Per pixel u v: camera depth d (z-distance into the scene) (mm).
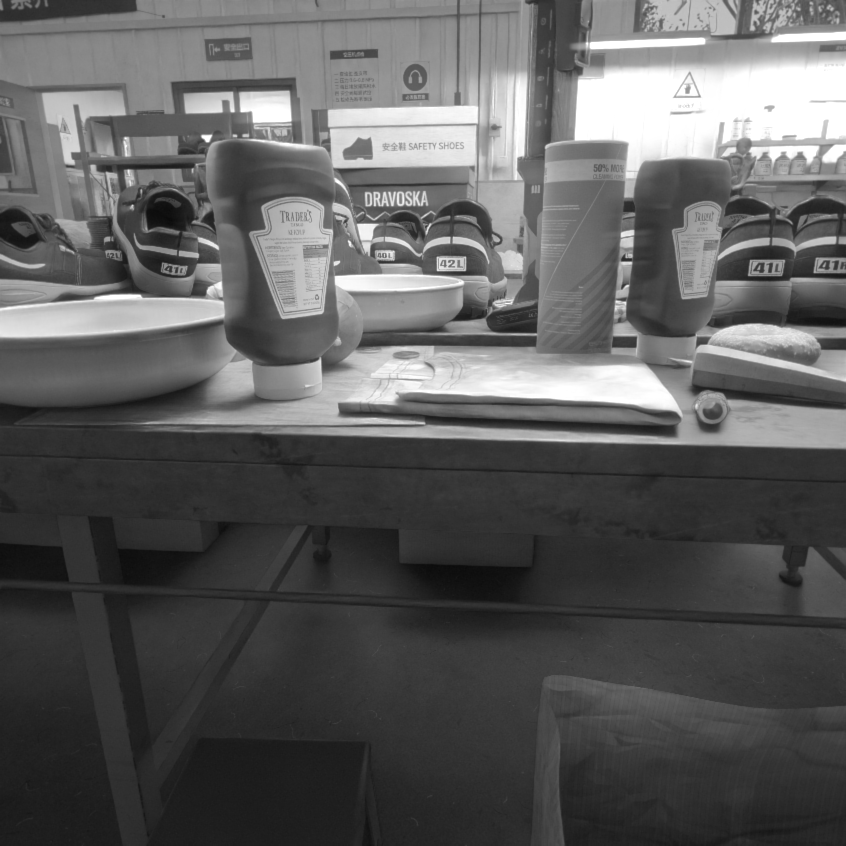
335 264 816
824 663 1282
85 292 947
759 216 674
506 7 4824
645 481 353
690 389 457
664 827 811
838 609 1460
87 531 678
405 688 1223
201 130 3645
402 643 1355
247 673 1269
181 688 1229
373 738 1105
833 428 368
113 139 3696
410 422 382
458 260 769
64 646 1356
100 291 970
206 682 1000
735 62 4822
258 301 399
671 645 1341
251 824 664
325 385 473
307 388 437
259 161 377
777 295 681
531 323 681
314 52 5114
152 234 903
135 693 770
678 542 1773
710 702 725
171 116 3640
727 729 740
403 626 1413
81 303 529
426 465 365
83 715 1163
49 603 1512
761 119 4917
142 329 382
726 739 750
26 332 503
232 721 1146
